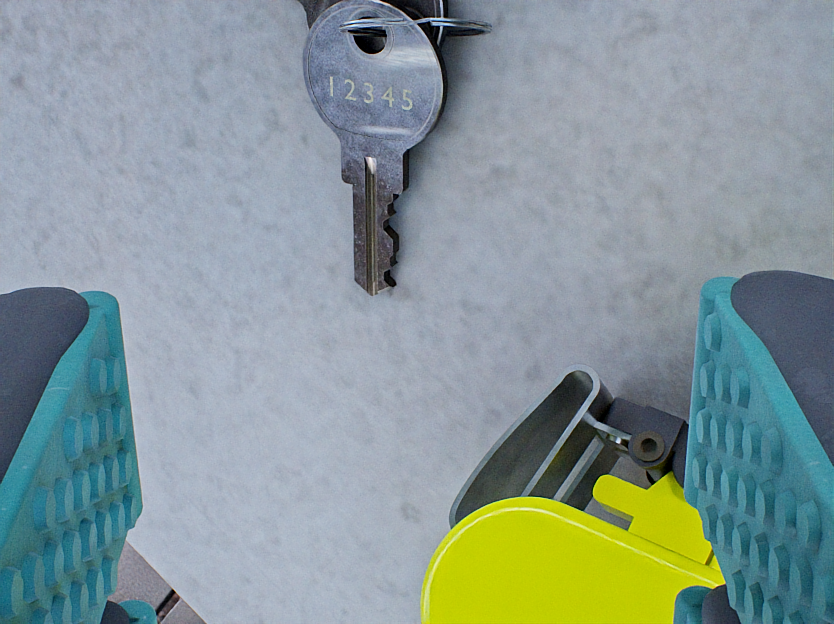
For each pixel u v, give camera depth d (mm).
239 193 243
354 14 214
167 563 278
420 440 241
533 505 181
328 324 243
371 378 242
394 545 250
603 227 214
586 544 176
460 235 226
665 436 199
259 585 268
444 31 213
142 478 274
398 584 253
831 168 196
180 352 260
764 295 107
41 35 252
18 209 268
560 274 220
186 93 242
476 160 220
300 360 248
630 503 201
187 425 264
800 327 103
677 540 197
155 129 247
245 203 243
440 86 212
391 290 235
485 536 181
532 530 179
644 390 219
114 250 260
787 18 192
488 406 233
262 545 265
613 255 214
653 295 213
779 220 201
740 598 104
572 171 213
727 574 109
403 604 254
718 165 203
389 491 247
